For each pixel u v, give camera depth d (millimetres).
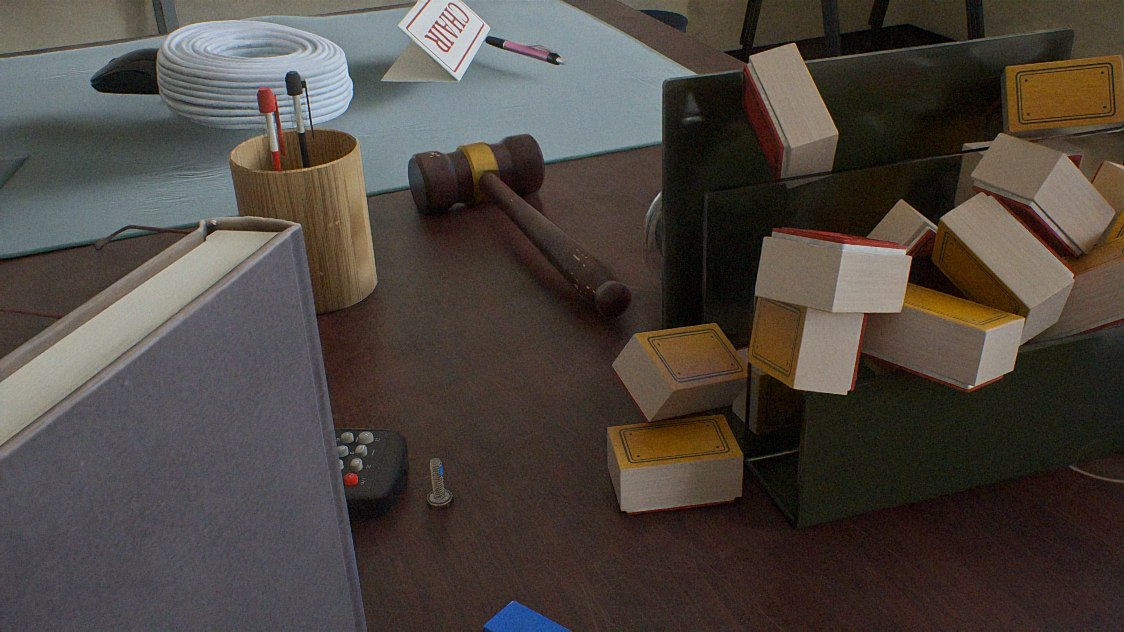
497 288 781
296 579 362
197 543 308
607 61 1255
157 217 912
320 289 749
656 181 942
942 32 3713
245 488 327
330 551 382
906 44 3885
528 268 807
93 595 271
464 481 589
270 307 329
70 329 292
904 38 3878
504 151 902
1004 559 521
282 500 348
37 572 253
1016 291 505
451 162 885
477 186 889
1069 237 541
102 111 1164
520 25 1409
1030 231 520
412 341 720
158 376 284
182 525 301
